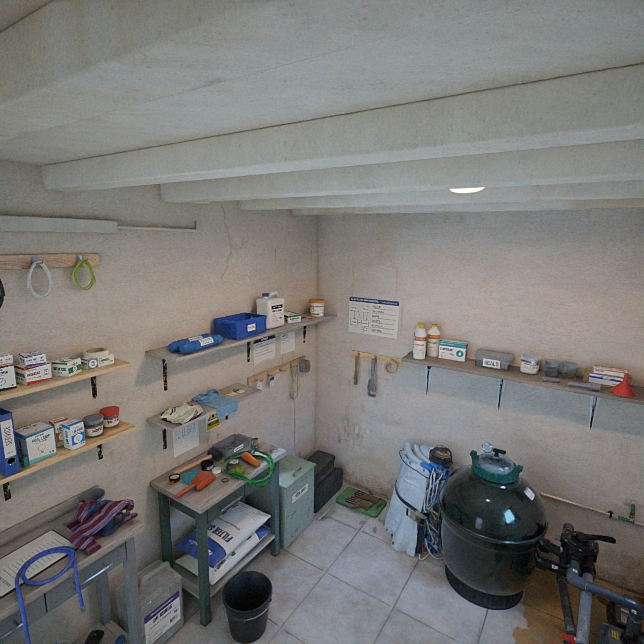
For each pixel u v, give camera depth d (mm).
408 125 890
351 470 3840
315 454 3791
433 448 3076
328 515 3385
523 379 2619
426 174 1472
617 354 2572
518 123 777
